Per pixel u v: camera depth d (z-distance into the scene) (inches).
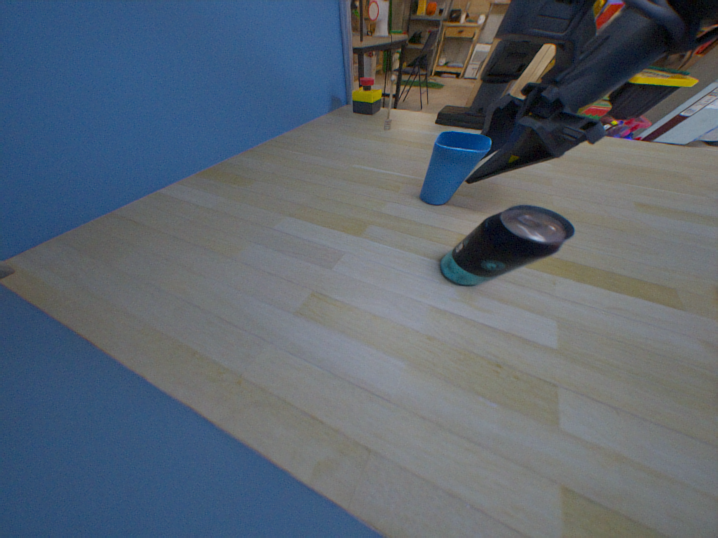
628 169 13.74
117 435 3.84
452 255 6.86
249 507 3.54
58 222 9.08
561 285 7.80
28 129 7.41
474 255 5.64
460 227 9.88
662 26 4.56
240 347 6.27
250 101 13.65
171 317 6.87
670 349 6.33
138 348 6.23
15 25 6.39
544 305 7.26
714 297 7.52
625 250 8.99
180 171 12.15
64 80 7.55
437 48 157.68
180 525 2.93
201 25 9.91
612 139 17.04
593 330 6.70
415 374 5.84
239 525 3.22
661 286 7.81
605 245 9.18
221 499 3.48
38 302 7.18
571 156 14.93
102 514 2.72
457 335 6.56
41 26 6.73
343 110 21.52
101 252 8.68
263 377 5.76
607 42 5.05
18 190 7.84
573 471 4.62
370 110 20.13
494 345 6.37
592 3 4.38
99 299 7.28
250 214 10.38
